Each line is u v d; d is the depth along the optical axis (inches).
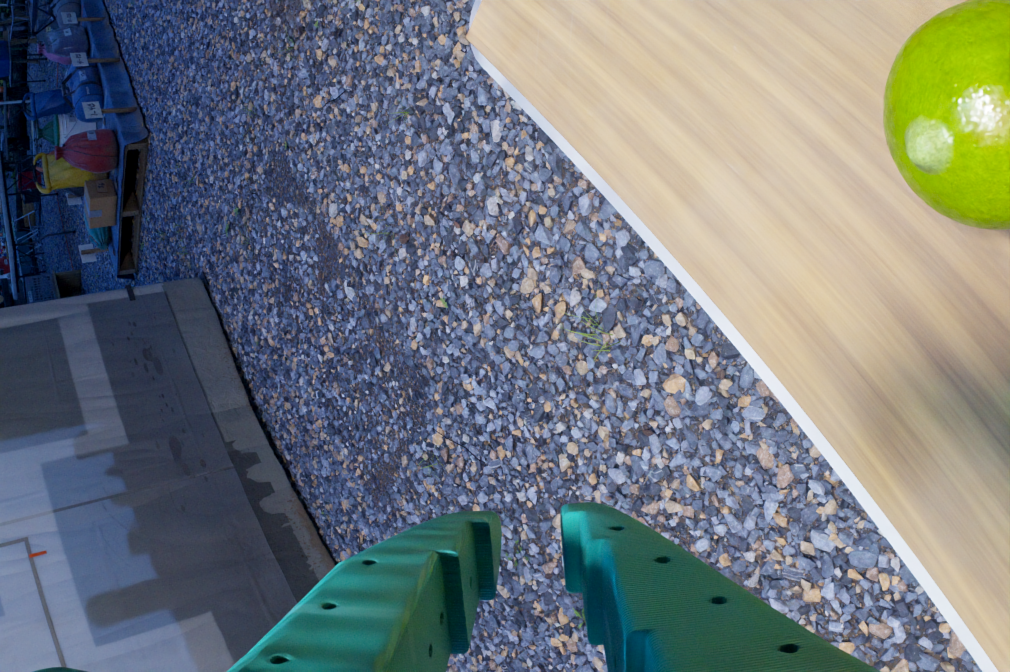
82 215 240.85
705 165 9.40
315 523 100.91
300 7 79.11
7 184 820.00
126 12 150.37
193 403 103.97
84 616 75.60
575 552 3.42
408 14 62.61
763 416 41.99
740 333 9.46
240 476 99.05
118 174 146.91
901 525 7.94
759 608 2.25
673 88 9.53
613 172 10.68
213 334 114.39
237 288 108.98
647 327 48.33
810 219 8.34
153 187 144.08
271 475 101.46
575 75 10.87
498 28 12.01
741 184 9.02
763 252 8.96
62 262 320.97
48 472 85.99
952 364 7.19
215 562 88.79
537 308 55.78
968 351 7.02
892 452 7.94
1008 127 4.51
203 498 94.26
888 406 7.91
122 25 155.73
